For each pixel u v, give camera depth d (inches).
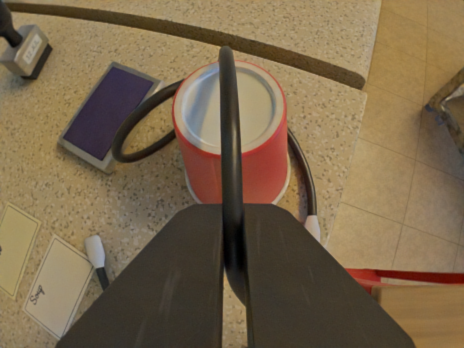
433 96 45.13
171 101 9.24
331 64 9.62
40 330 7.13
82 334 1.98
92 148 8.26
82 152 8.29
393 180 44.95
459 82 37.94
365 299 2.40
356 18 10.24
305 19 10.21
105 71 9.17
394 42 53.45
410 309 6.72
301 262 2.88
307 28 10.06
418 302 6.76
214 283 2.60
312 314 2.28
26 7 11.88
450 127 43.50
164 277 2.65
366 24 10.15
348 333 2.08
